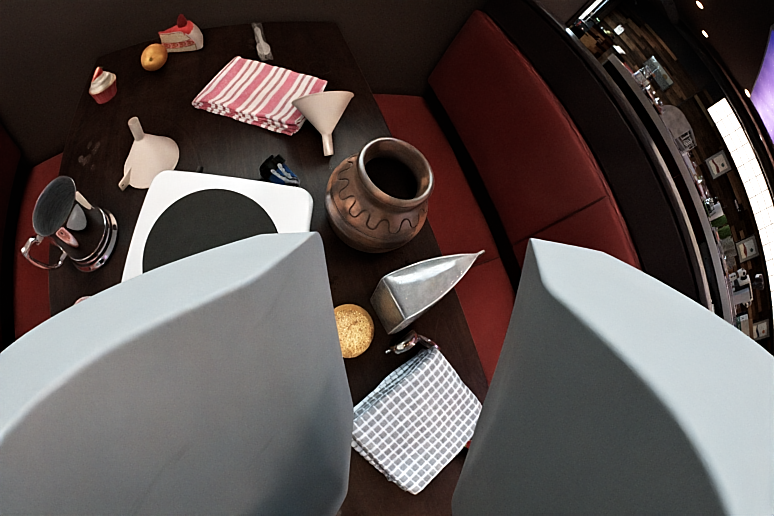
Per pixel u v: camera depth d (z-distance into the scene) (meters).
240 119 0.445
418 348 0.450
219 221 0.327
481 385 0.471
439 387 0.371
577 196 0.621
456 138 1.030
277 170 0.391
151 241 0.285
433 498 0.378
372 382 0.408
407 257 0.490
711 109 2.605
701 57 2.076
